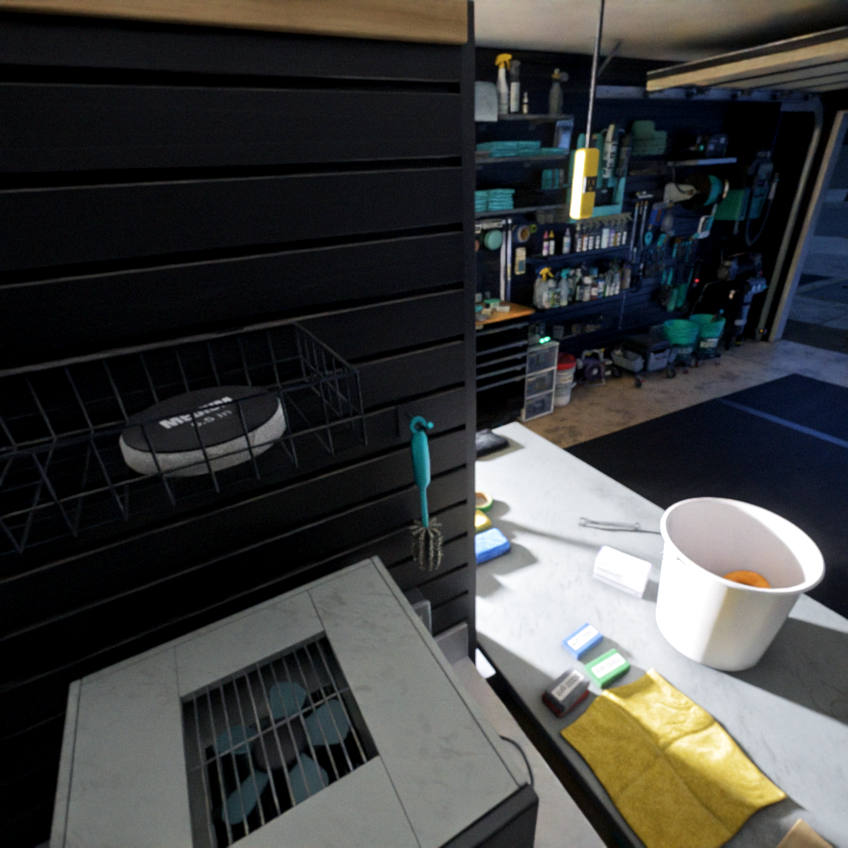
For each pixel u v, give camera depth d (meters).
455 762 0.438
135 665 0.546
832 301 6.491
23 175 0.416
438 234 0.618
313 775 0.468
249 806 0.446
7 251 0.420
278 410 0.464
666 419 3.764
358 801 0.415
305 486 0.669
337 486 0.696
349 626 0.578
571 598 1.167
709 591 0.899
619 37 2.912
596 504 1.486
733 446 3.362
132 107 0.424
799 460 3.166
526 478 1.631
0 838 0.651
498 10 2.293
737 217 4.380
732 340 4.990
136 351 0.493
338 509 0.731
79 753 0.463
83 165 0.423
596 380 4.528
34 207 0.418
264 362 0.571
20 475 0.493
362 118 0.519
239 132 0.469
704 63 2.790
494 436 1.834
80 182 0.437
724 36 3.036
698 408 3.902
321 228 0.543
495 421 3.717
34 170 0.409
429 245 0.617
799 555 0.950
